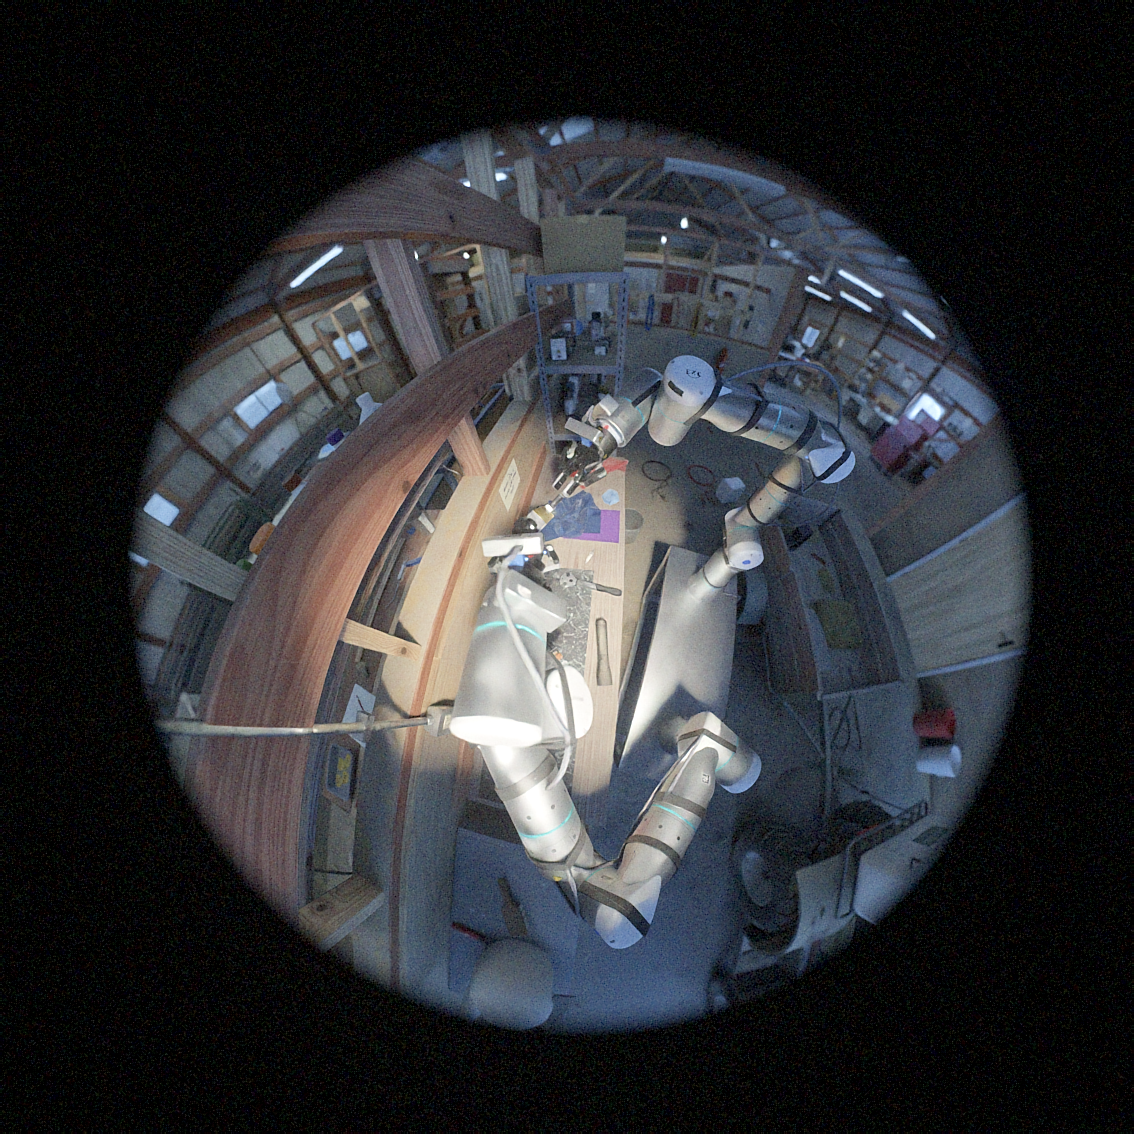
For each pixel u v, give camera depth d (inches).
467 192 6.88
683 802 12.76
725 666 34.40
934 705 37.29
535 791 10.49
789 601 46.09
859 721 46.42
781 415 12.51
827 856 19.75
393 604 35.94
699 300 74.01
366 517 11.16
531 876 17.62
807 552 60.96
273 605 6.06
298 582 7.30
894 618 61.67
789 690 41.24
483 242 12.36
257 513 65.41
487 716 7.16
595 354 41.55
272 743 4.99
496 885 16.71
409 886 10.46
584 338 51.33
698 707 31.84
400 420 12.13
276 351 56.16
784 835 28.60
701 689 33.07
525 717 7.80
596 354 41.51
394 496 13.15
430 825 15.88
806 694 35.06
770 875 22.92
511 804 10.19
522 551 13.15
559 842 9.47
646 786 48.52
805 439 12.82
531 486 43.97
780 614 48.84
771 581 52.09
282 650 6.36
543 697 8.95
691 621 38.26
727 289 107.43
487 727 6.94
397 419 11.85
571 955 11.55
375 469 11.17
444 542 24.05
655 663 35.43
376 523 11.99
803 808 38.91
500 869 17.90
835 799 37.60
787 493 19.92
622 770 28.36
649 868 9.26
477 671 8.46
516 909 14.34
